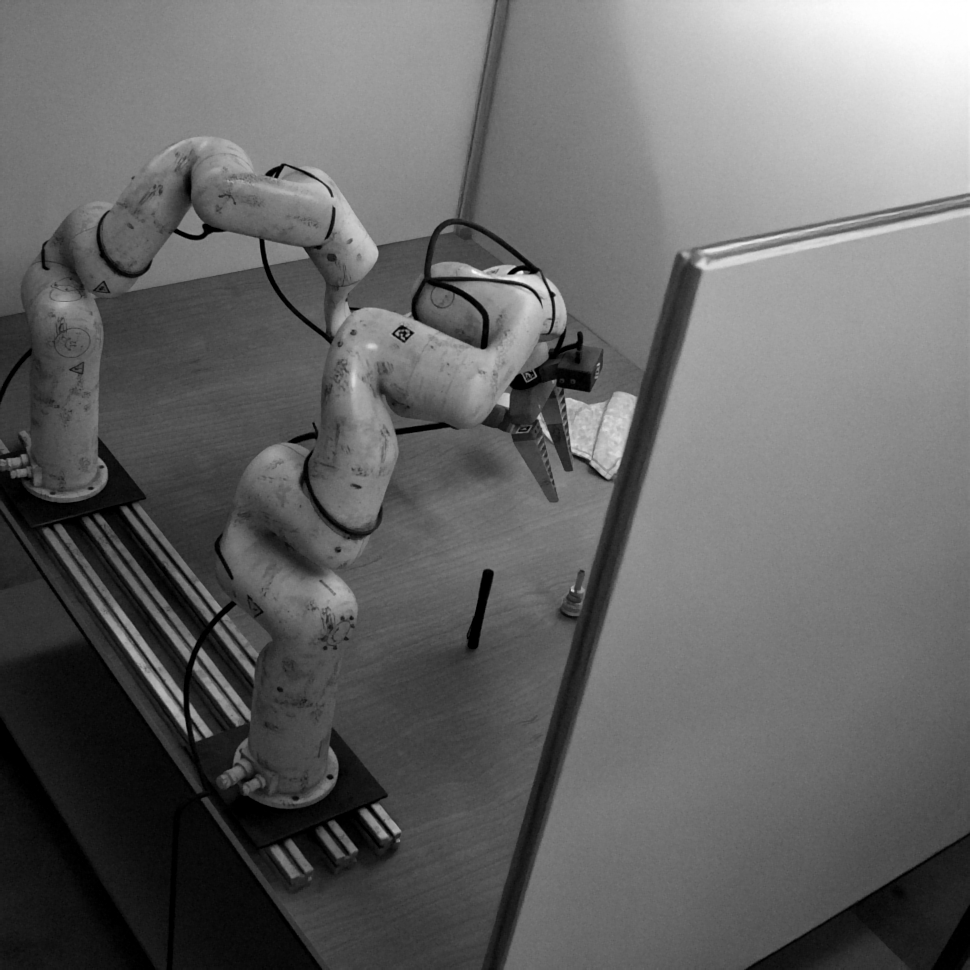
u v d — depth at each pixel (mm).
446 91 2892
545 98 2810
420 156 2948
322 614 1592
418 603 2143
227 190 1885
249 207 1900
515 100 2882
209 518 2224
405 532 2272
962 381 1189
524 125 2879
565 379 1968
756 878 1551
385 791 1795
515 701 2011
